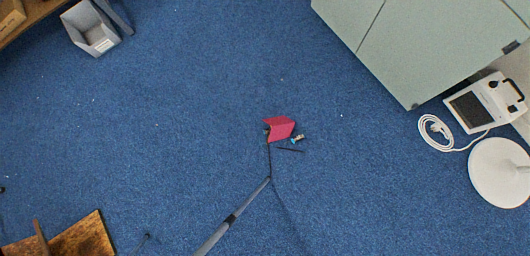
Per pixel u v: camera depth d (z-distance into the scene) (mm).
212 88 1305
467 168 1090
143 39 1432
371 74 1255
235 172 1168
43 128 1319
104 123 1297
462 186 1071
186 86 1321
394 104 1201
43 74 1421
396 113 1187
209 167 1185
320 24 1365
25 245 918
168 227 1121
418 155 1123
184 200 1149
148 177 1195
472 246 1000
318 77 1274
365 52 1118
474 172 1059
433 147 1128
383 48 998
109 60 1409
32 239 946
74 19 1386
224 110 1264
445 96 1192
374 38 1010
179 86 1325
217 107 1272
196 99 1294
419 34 806
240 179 1156
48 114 1341
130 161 1225
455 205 1051
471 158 1081
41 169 1251
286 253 1051
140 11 1493
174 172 1191
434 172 1097
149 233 1120
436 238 1022
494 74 954
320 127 1197
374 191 1094
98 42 1346
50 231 1156
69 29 1322
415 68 909
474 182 1054
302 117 1219
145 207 1155
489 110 961
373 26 975
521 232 992
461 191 1065
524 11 501
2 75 1452
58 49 1463
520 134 1107
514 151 1060
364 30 1036
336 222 1070
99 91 1355
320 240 1055
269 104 1253
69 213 1175
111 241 1115
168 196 1161
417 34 813
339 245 1044
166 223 1126
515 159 1043
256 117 1239
